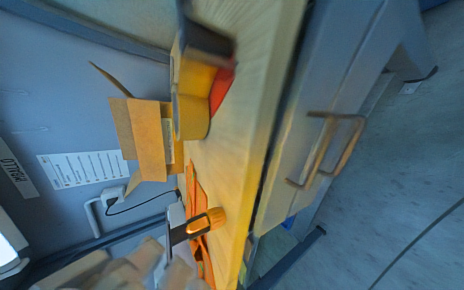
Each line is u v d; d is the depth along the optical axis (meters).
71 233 0.620
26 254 0.563
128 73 0.512
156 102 0.341
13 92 0.402
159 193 0.772
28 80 0.420
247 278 1.264
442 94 0.483
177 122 0.194
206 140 0.225
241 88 0.120
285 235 1.069
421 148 0.516
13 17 0.385
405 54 0.315
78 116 0.489
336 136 0.256
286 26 0.090
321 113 0.155
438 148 0.493
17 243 0.475
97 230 0.649
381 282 0.650
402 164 0.549
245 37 0.110
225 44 0.119
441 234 0.514
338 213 0.737
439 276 0.535
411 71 0.419
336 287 0.806
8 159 0.458
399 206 0.569
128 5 0.344
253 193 0.151
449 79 0.475
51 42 0.416
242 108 0.121
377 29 0.175
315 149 0.229
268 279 0.549
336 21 0.131
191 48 0.095
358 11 0.142
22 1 0.368
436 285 0.544
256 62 0.100
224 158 0.166
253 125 0.111
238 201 0.145
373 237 0.641
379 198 0.607
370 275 0.674
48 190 0.527
